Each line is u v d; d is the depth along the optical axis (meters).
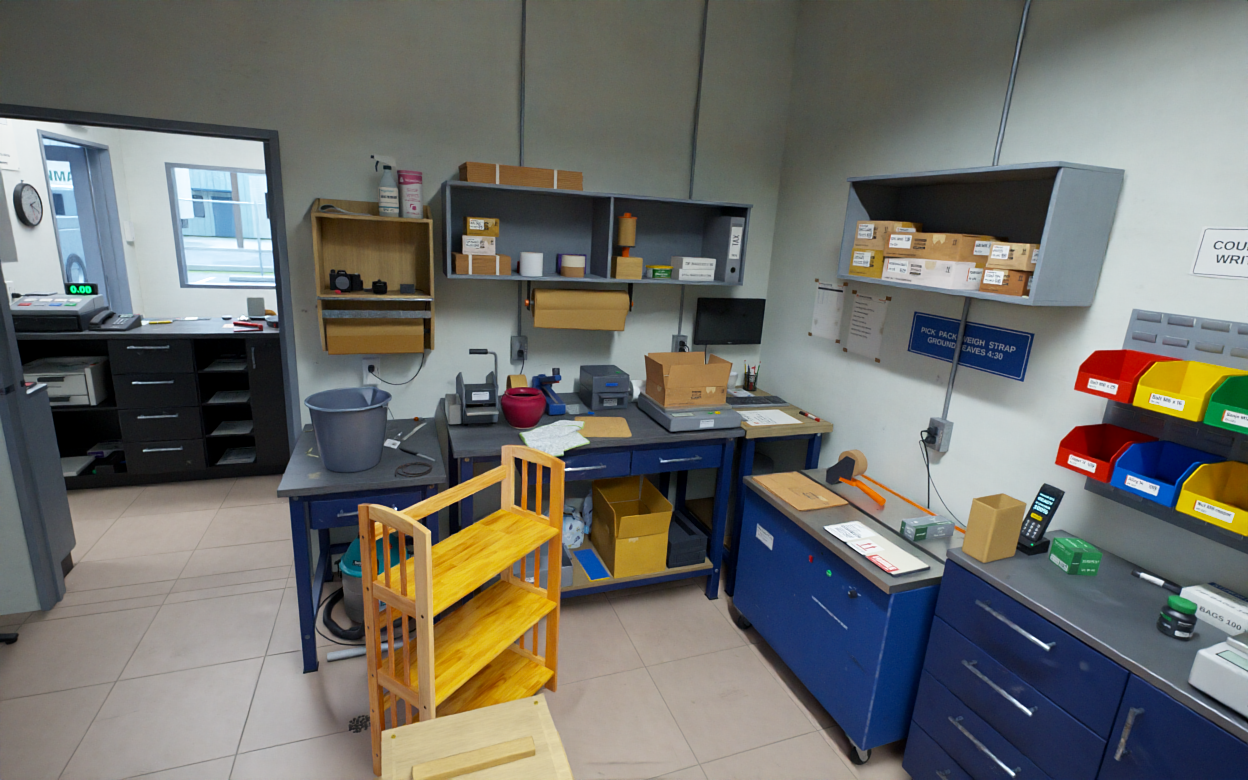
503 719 1.657
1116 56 1.779
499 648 1.991
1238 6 1.521
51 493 2.784
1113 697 1.383
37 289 3.873
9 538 2.532
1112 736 1.386
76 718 2.103
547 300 2.793
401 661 1.907
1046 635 1.524
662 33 2.927
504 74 2.732
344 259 2.688
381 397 2.445
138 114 2.326
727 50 3.059
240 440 4.393
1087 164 1.689
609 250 2.787
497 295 2.974
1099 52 1.822
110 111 2.295
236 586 2.882
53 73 2.213
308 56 2.464
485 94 2.726
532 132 2.837
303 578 2.273
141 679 2.291
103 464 3.738
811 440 2.988
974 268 2.027
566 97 2.849
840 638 2.101
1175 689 1.269
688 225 3.183
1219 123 1.563
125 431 3.697
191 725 2.102
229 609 2.716
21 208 3.680
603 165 2.991
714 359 2.974
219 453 4.142
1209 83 1.580
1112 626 1.464
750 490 2.615
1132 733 1.347
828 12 2.933
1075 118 1.892
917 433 2.514
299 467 2.331
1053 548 1.747
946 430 2.341
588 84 2.869
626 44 2.882
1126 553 1.800
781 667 2.556
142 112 2.328
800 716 2.300
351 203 2.641
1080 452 1.802
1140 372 1.580
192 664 2.380
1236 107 1.531
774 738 2.192
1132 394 1.592
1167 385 1.610
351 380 2.841
